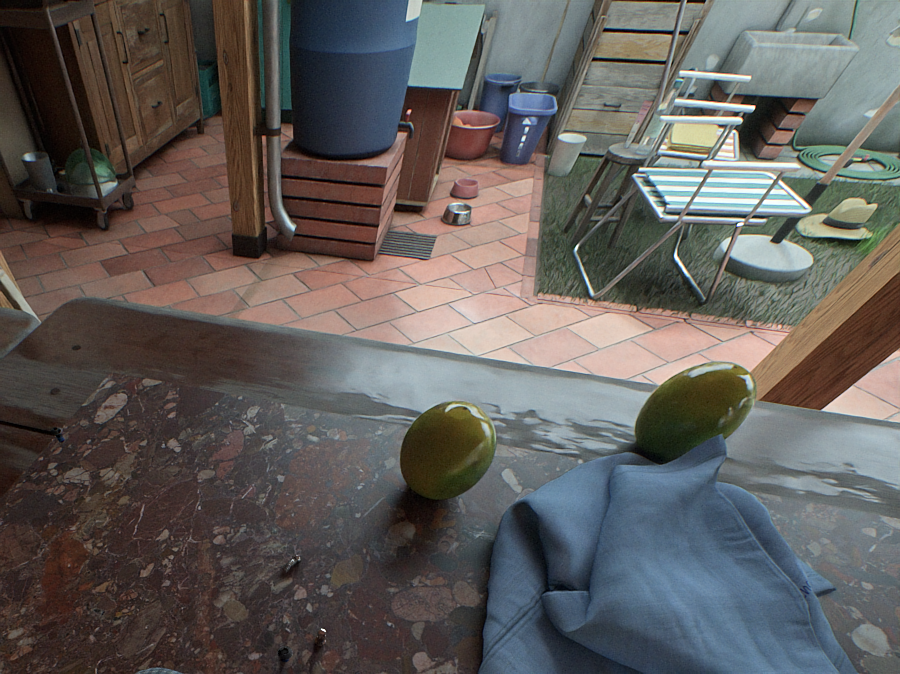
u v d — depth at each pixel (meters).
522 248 2.287
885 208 2.475
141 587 0.305
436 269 2.187
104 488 0.353
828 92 2.794
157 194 2.715
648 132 1.925
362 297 2.060
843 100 2.802
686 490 0.285
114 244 2.375
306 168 1.999
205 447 0.376
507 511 0.311
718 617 0.261
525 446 0.374
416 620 0.289
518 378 0.422
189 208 2.602
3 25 1.854
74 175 2.337
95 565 0.315
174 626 0.289
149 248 2.345
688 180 1.862
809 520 0.327
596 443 0.375
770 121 2.854
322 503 0.342
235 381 0.425
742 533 0.295
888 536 0.318
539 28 2.912
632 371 1.744
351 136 1.877
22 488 0.354
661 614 0.249
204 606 0.297
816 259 2.156
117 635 0.286
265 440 0.379
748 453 0.366
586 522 0.291
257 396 0.413
